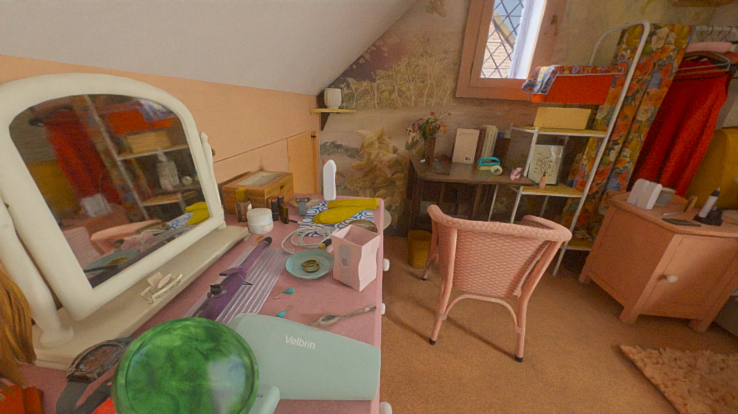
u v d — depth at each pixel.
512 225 1.019
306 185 1.925
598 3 1.637
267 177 0.892
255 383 0.256
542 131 1.543
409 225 2.216
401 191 2.204
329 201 0.946
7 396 0.295
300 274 0.536
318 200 0.932
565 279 1.860
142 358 0.216
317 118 1.993
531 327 1.435
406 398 1.061
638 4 1.623
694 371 1.200
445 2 1.699
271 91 1.167
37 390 0.312
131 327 0.383
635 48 1.482
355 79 1.913
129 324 0.381
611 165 1.703
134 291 0.444
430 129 1.811
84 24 0.389
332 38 1.175
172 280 0.474
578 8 1.655
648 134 1.750
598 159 1.574
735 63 1.350
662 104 1.668
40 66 0.387
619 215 1.581
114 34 0.435
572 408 1.051
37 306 0.320
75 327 0.372
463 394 1.085
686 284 1.368
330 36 1.137
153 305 0.418
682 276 1.354
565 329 1.432
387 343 1.302
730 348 1.358
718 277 1.336
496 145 1.809
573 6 1.653
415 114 1.968
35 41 0.362
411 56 1.829
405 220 2.300
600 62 1.751
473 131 1.749
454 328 1.407
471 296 1.236
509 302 1.614
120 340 0.334
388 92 1.927
